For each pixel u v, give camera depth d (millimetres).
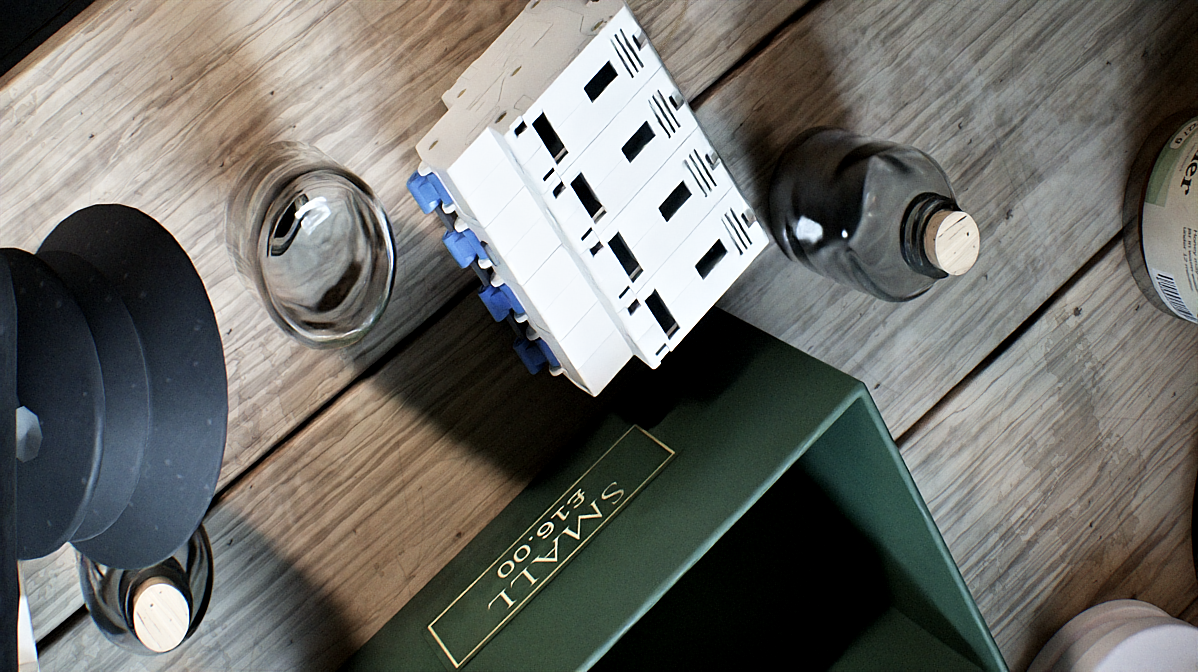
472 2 641
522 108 568
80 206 599
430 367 644
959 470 718
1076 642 735
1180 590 760
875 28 693
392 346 640
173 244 162
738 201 587
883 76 696
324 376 631
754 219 591
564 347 594
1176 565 758
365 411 637
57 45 594
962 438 718
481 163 580
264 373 624
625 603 557
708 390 628
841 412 570
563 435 662
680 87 669
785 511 689
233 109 615
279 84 620
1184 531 758
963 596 590
